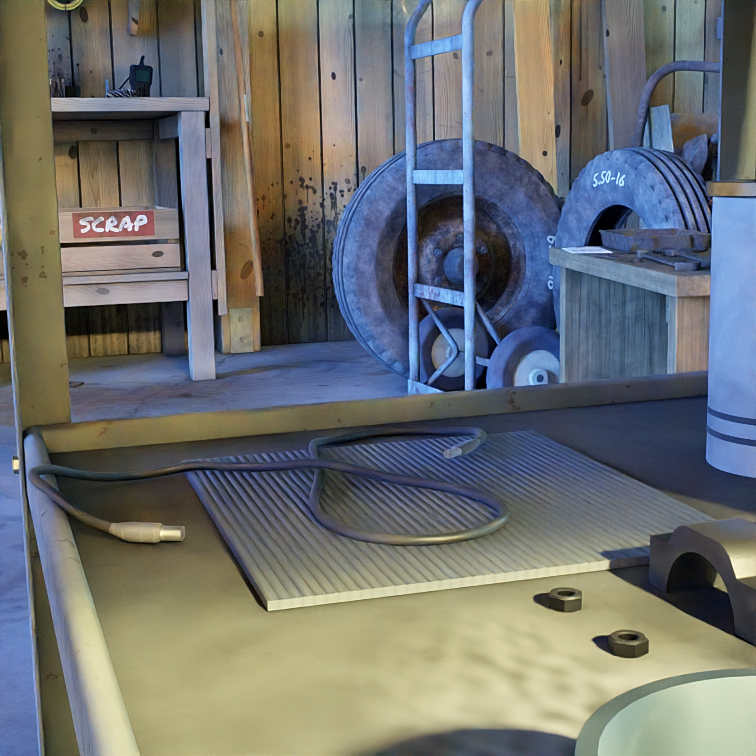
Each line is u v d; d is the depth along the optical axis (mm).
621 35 4714
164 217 3746
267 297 4531
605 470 700
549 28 4595
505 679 431
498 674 435
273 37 4390
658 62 4881
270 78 4410
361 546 570
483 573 529
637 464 732
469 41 2911
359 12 4473
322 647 463
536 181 3537
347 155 4542
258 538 586
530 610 497
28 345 792
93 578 547
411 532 590
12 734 1444
